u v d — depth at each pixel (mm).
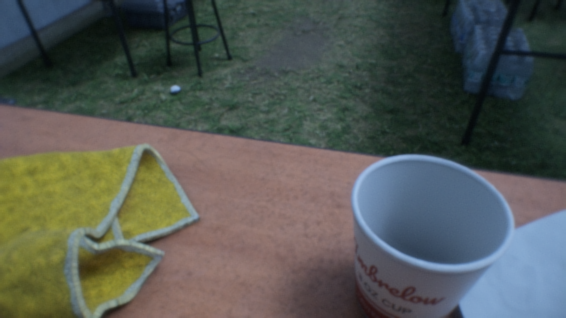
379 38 2389
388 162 224
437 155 1520
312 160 367
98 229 269
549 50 2183
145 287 267
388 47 2249
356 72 2026
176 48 2336
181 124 1719
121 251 258
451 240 240
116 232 283
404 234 260
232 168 361
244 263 280
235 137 398
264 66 2133
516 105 1782
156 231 296
